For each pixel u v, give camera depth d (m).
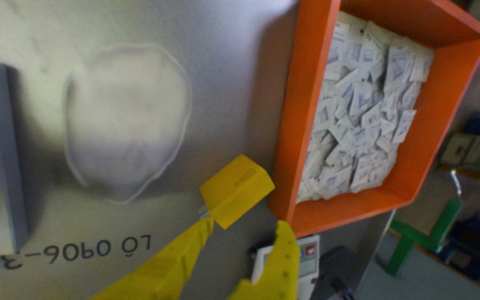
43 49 0.127
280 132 0.225
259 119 0.216
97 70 0.142
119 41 0.142
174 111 0.174
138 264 0.216
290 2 0.185
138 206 0.192
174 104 0.172
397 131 0.305
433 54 0.290
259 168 0.175
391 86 0.257
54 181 0.155
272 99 0.214
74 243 0.179
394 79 0.252
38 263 0.172
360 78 0.239
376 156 0.324
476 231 3.778
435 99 0.301
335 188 0.298
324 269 0.378
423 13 0.204
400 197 0.345
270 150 0.238
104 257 0.196
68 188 0.161
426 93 0.311
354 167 0.294
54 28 0.126
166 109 0.171
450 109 0.287
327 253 0.390
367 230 0.438
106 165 0.167
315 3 0.164
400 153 0.349
